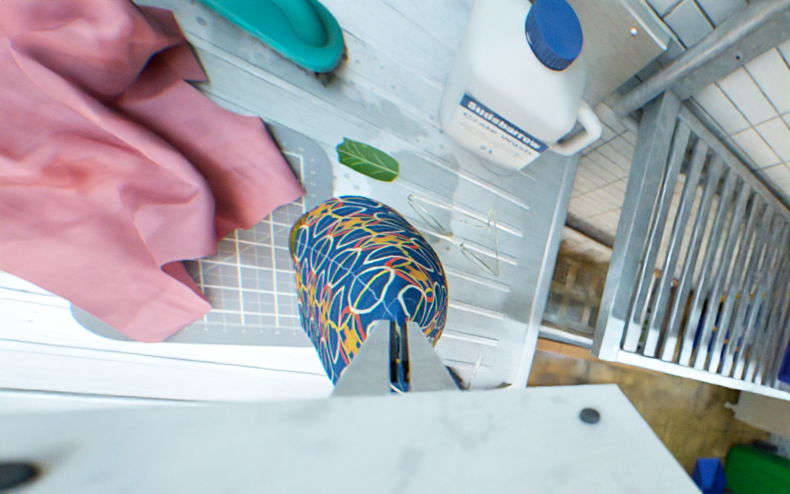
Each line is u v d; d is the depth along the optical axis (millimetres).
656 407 1955
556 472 76
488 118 378
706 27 404
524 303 571
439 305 220
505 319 557
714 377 693
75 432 52
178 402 364
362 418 71
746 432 2611
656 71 487
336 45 354
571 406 98
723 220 616
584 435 89
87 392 330
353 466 62
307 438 64
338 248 218
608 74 487
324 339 205
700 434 2262
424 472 65
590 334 1479
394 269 167
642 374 1838
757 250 695
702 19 396
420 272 187
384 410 75
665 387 1967
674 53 450
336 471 60
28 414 52
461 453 72
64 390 322
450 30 438
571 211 1160
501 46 304
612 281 516
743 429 2576
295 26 324
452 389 111
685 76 433
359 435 68
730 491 2645
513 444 79
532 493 69
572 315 1457
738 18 351
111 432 54
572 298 1440
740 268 673
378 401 77
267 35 326
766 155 604
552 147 478
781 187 688
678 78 438
